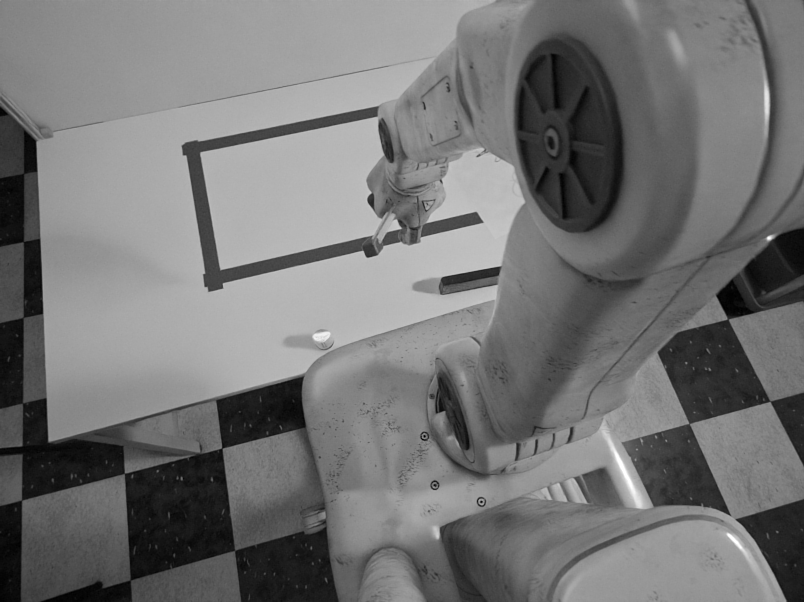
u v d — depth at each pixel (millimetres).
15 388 1679
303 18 1101
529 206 197
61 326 1025
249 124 1215
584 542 299
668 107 115
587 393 295
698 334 1811
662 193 124
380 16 1150
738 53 114
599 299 188
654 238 133
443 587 479
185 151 1182
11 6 918
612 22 123
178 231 1108
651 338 241
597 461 526
